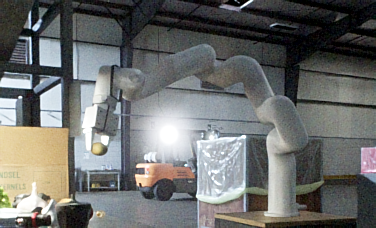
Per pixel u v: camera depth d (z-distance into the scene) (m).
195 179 14.256
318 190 6.254
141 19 18.490
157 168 13.660
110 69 1.489
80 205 1.186
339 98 26.581
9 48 2.831
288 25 19.966
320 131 25.983
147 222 8.482
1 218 1.167
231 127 23.132
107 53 19.945
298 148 1.574
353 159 27.314
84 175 19.583
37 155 1.839
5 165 1.790
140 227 1.371
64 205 1.179
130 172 20.663
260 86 1.607
